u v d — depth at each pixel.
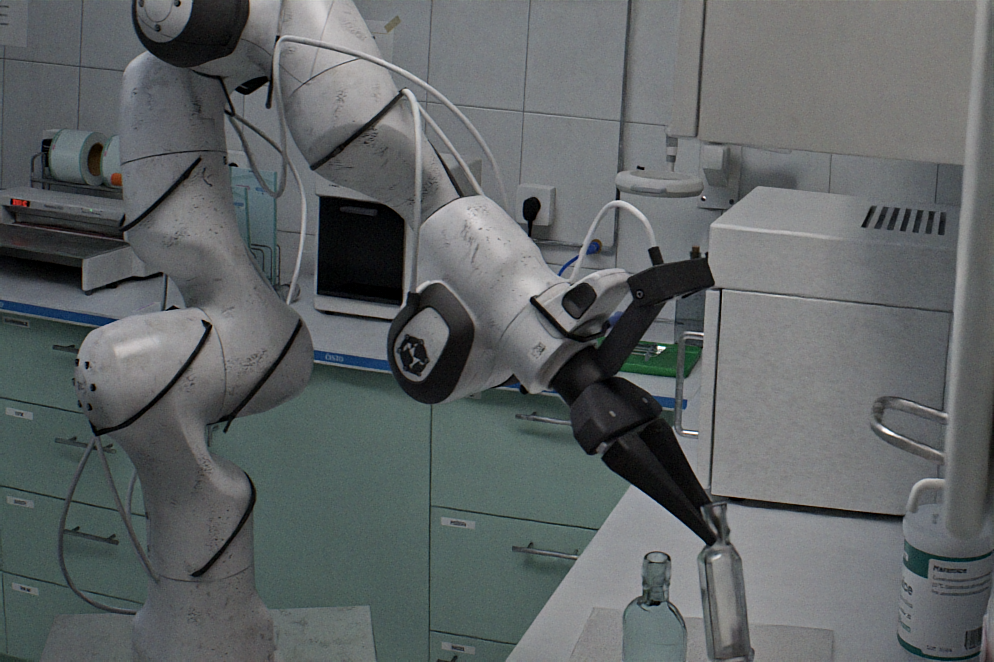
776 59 0.917
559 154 3.133
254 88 1.342
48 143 3.108
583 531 2.605
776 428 1.994
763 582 1.747
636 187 2.604
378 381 2.604
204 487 1.222
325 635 1.449
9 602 2.672
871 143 0.918
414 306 1.169
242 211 2.850
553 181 3.137
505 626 2.624
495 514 2.610
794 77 0.917
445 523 2.614
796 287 1.980
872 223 2.120
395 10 3.128
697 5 0.918
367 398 2.607
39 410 2.641
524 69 3.124
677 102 0.923
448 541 2.617
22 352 2.634
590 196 3.136
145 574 2.653
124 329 1.176
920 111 0.915
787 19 0.915
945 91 0.914
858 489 1.995
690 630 1.564
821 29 0.915
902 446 0.786
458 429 2.602
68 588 2.663
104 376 1.144
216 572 1.237
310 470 2.622
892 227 2.191
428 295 1.177
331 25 1.227
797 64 0.917
